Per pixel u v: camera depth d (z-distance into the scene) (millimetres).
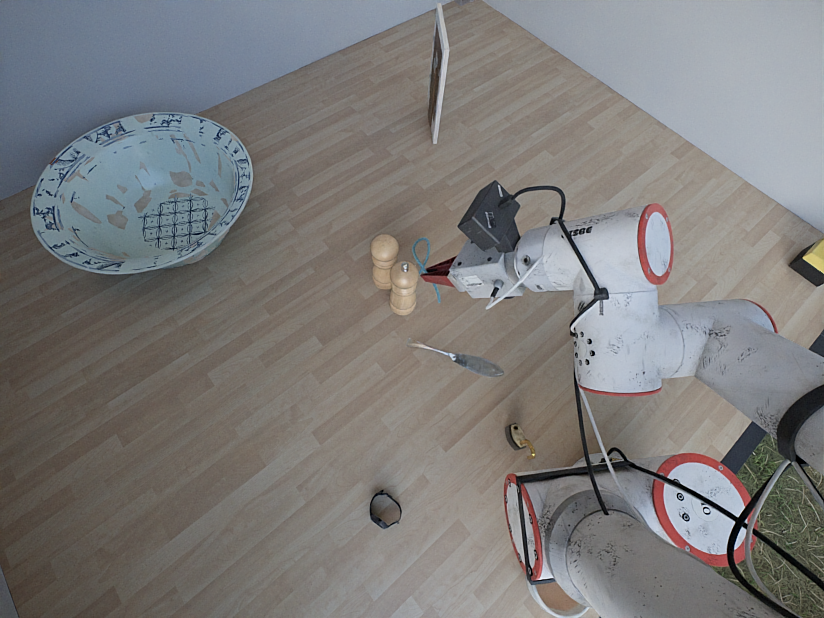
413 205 871
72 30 708
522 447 630
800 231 890
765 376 328
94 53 752
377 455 647
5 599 537
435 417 678
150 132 778
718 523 435
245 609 553
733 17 802
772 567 1226
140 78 830
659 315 393
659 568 297
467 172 919
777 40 771
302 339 727
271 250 805
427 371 712
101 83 793
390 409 680
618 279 377
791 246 871
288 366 704
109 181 777
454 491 630
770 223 896
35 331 710
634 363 377
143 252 773
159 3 760
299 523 601
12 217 810
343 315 751
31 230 798
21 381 671
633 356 377
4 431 637
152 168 816
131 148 780
